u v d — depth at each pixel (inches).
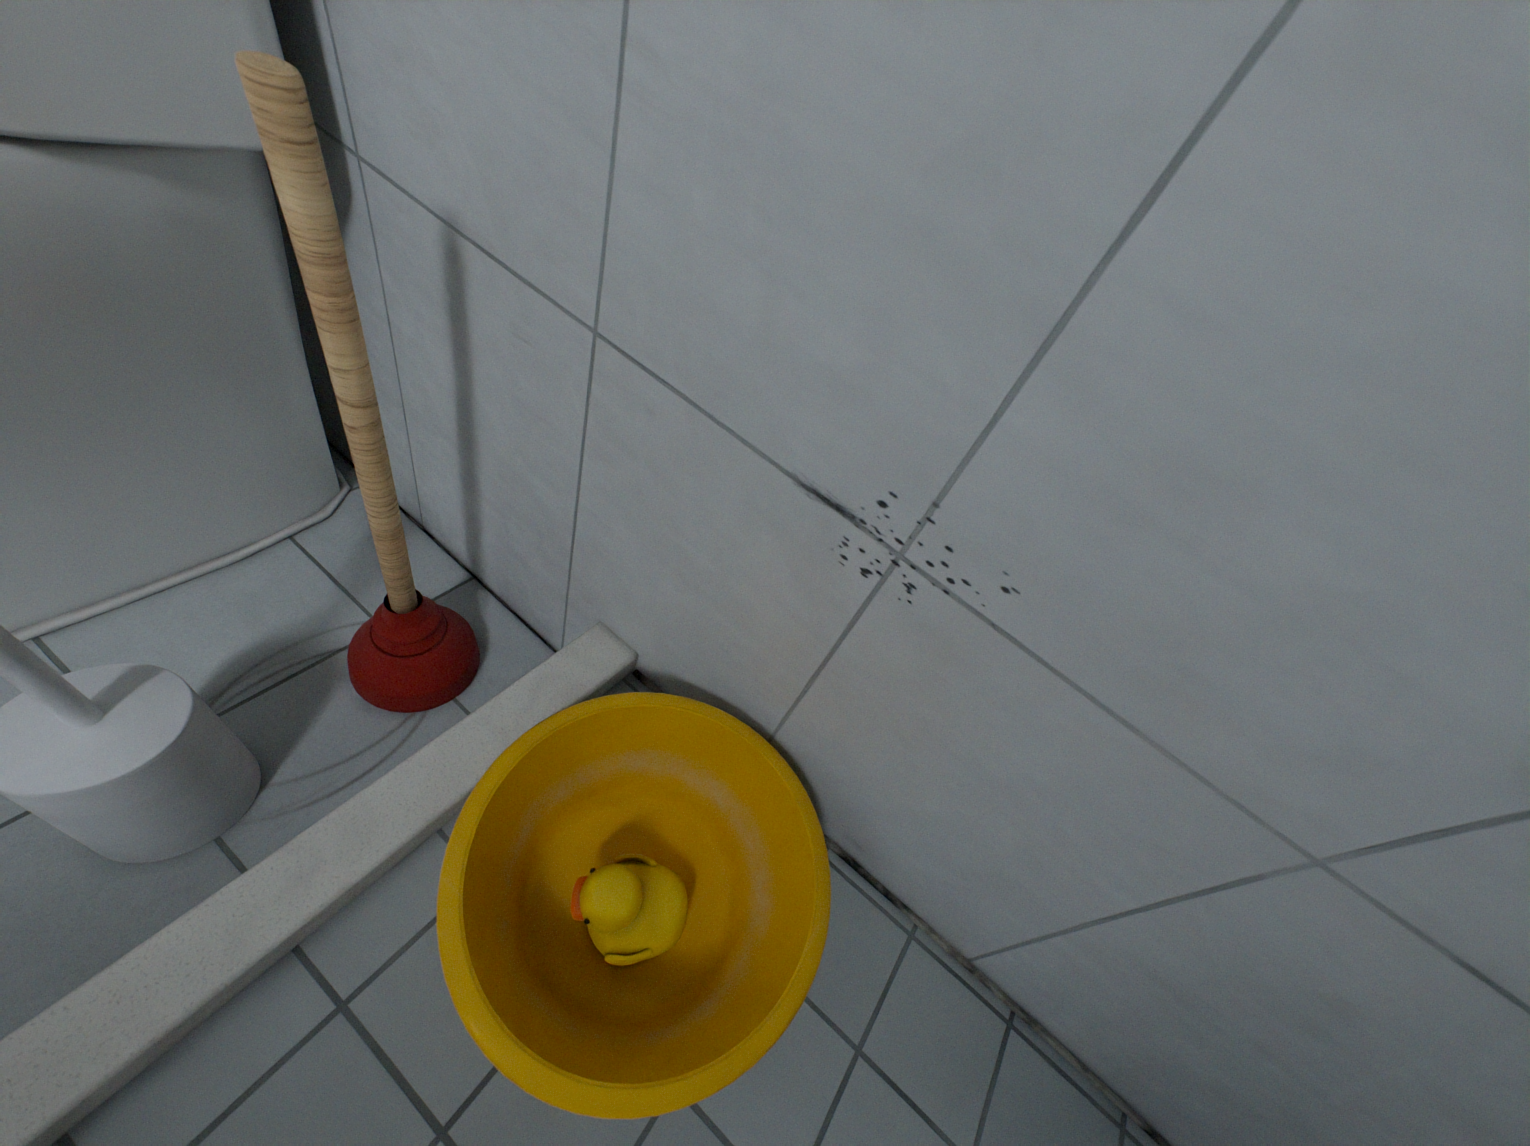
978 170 9.21
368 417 15.62
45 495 19.20
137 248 15.87
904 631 14.69
